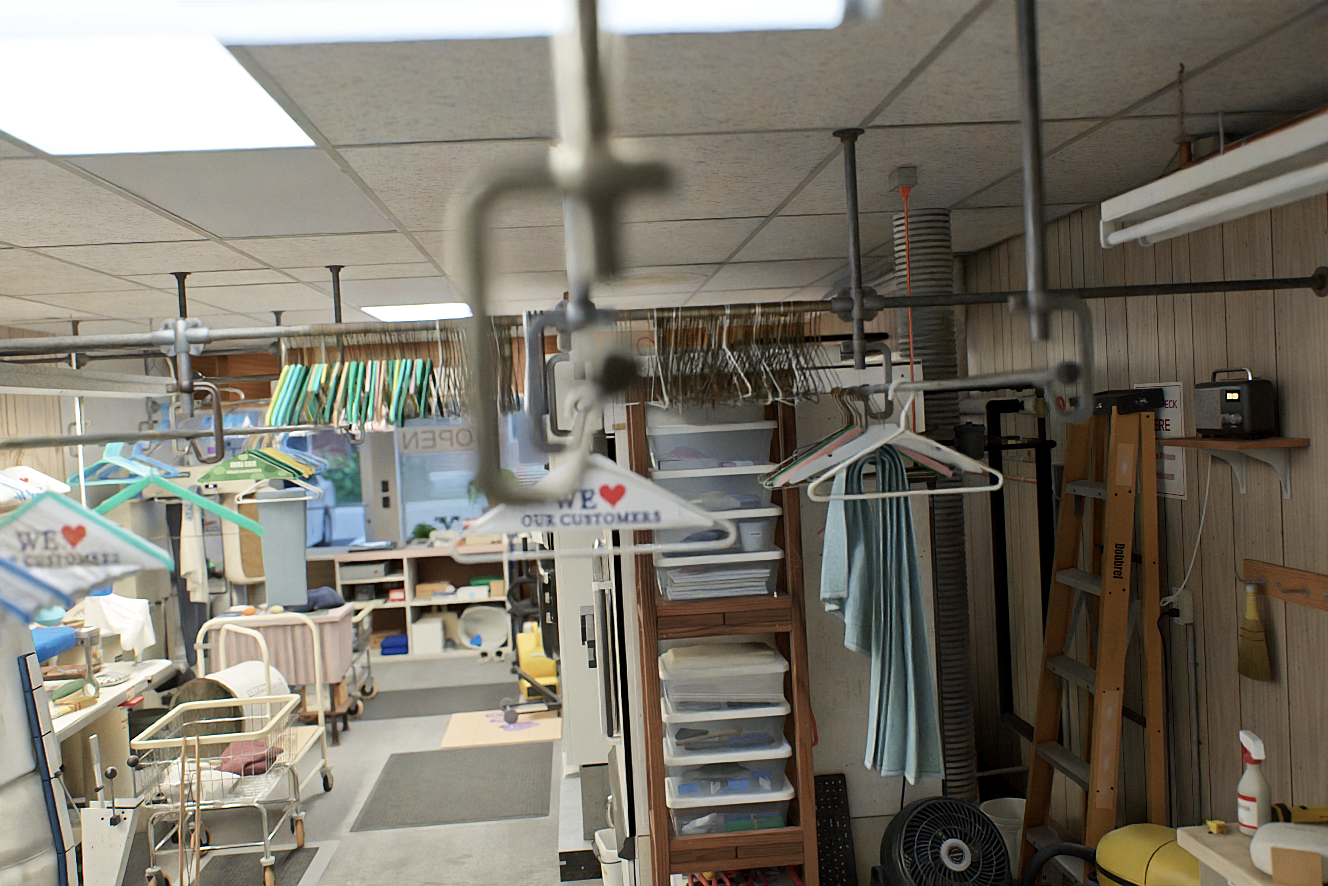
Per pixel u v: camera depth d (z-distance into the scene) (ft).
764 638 10.896
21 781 11.983
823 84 7.624
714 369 9.296
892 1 6.092
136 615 18.294
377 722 23.685
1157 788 11.808
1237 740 10.953
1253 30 6.969
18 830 11.833
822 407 10.874
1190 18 6.649
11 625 4.541
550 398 8.859
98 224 11.173
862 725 10.997
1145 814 12.872
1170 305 11.715
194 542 23.122
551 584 16.116
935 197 12.258
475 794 18.732
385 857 16.270
